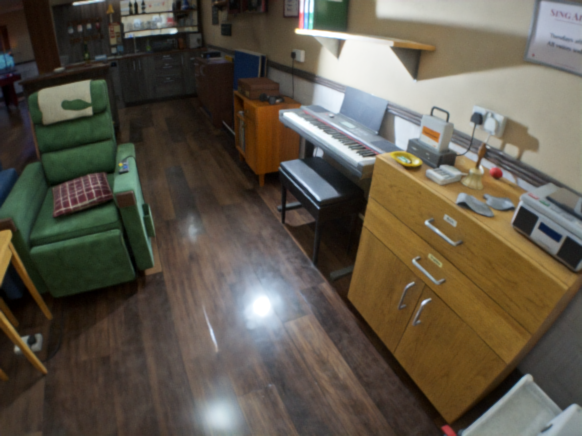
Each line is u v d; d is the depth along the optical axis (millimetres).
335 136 1727
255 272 1912
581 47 702
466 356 920
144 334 1484
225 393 1255
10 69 6569
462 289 910
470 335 897
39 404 1074
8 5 5359
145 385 1248
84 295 1660
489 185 1021
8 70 6641
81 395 1155
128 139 3805
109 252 1507
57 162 1724
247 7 3132
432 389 1099
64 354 1317
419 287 1102
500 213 865
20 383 1135
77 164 1778
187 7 5010
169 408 1170
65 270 1435
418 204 1035
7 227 1232
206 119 4465
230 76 3792
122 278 1620
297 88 2574
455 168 1093
